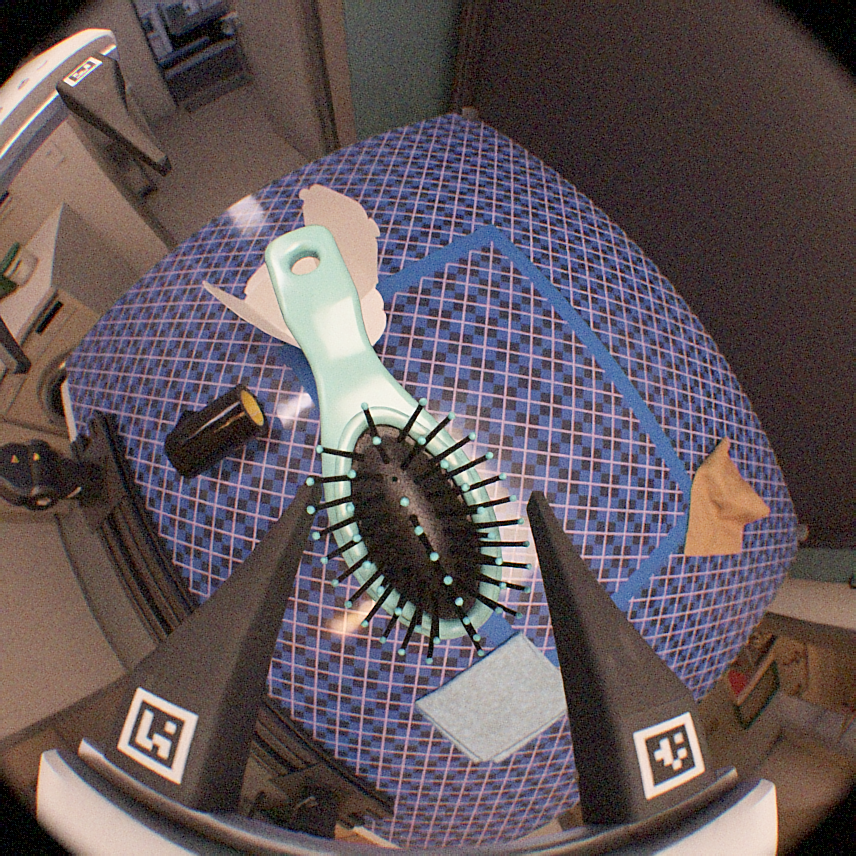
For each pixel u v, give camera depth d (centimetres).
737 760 98.4
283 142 165.6
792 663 93.1
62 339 63.1
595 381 47.3
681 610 41.5
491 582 9.0
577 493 44.1
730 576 42.8
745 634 40.6
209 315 45.9
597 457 45.2
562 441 45.3
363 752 35.2
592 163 47.6
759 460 47.2
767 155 18.6
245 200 50.8
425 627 10.3
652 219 46.3
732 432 47.7
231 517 40.9
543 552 8.5
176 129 174.8
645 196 43.9
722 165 26.7
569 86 36.2
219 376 44.3
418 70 53.2
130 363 43.7
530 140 54.2
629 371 48.1
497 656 38.5
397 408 10.9
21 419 61.5
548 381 46.8
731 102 16.8
